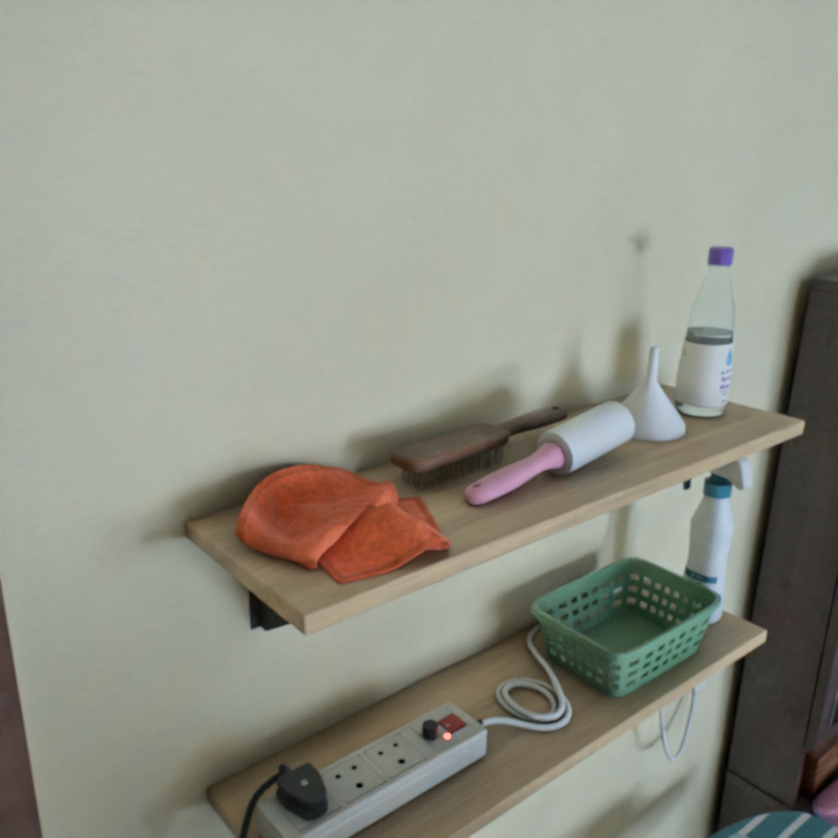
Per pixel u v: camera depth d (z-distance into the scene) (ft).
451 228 2.809
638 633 3.661
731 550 4.750
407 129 2.590
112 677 2.460
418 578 2.206
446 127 2.682
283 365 2.537
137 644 2.483
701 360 3.334
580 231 3.220
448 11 2.568
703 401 3.375
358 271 2.617
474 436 2.833
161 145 2.132
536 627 3.671
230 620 2.673
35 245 2.009
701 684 4.752
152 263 2.198
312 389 2.629
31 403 2.102
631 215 3.386
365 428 2.810
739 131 3.691
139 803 2.645
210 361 2.380
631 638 3.624
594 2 2.939
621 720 3.137
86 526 2.282
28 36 1.886
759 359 4.357
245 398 2.485
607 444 2.851
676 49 3.279
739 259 3.976
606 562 3.974
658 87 3.274
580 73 2.990
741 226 3.909
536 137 2.941
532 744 3.007
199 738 2.724
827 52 3.955
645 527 4.108
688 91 3.396
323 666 2.988
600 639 3.613
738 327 4.140
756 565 5.005
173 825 2.755
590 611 3.688
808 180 4.168
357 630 3.047
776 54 3.705
